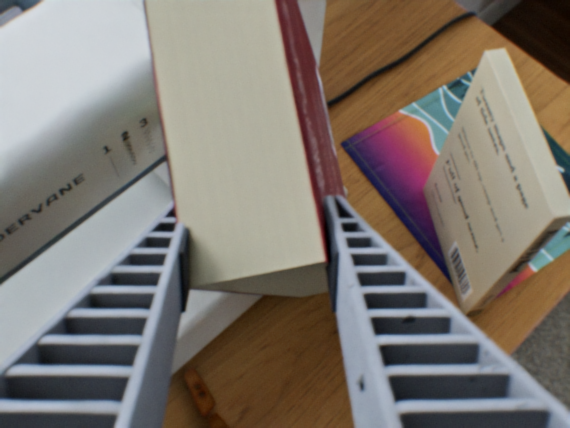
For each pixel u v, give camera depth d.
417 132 0.655
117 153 0.344
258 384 0.546
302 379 0.548
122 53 0.329
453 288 0.584
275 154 0.148
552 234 0.413
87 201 0.356
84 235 0.513
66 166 0.320
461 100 0.673
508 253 0.458
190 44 0.155
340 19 0.722
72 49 0.330
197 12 0.156
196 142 0.152
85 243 0.510
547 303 0.578
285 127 0.148
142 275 0.127
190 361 0.555
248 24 0.154
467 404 0.090
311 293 0.302
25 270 0.500
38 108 0.314
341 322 0.134
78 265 0.502
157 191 0.531
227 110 0.151
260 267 0.144
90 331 0.112
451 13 0.727
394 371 0.097
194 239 0.148
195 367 0.552
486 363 0.103
